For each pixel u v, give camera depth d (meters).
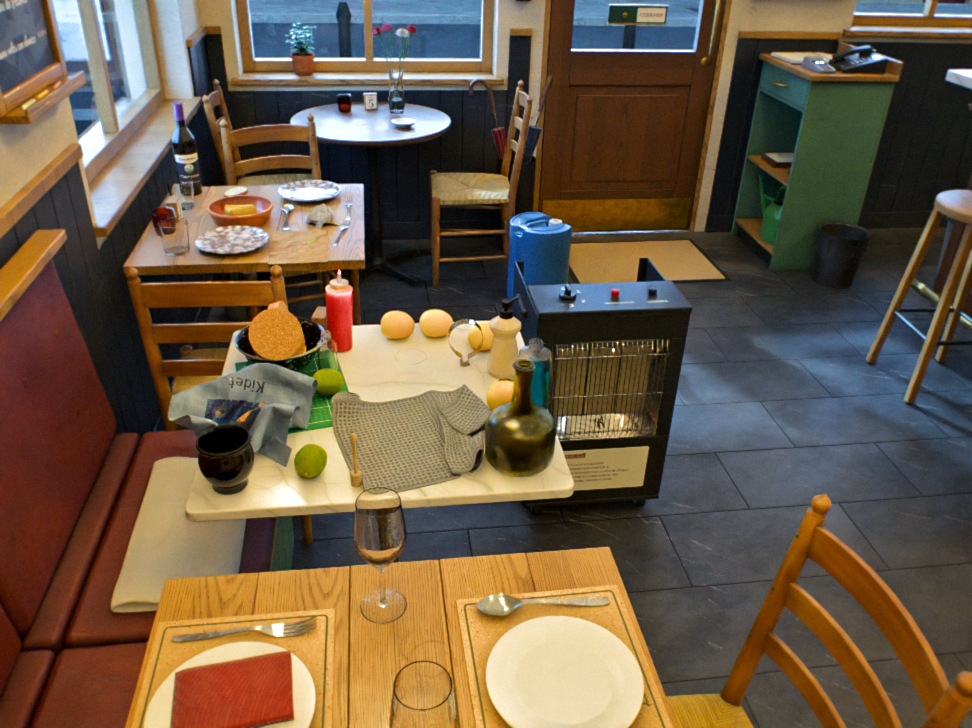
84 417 1.829
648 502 2.583
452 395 1.702
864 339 3.579
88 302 2.114
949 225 3.874
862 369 3.349
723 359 3.389
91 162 2.530
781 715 1.922
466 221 4.426
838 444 2.887
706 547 2.412
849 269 3.976
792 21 4.131
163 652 1.116
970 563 2.383
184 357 2.418
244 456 1.379
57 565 1.610
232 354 1.829
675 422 2.977
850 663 1.175
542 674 1.090
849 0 4.115
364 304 3.739
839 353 3.462
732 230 4.615
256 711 1.013
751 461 2.785
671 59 4.150
